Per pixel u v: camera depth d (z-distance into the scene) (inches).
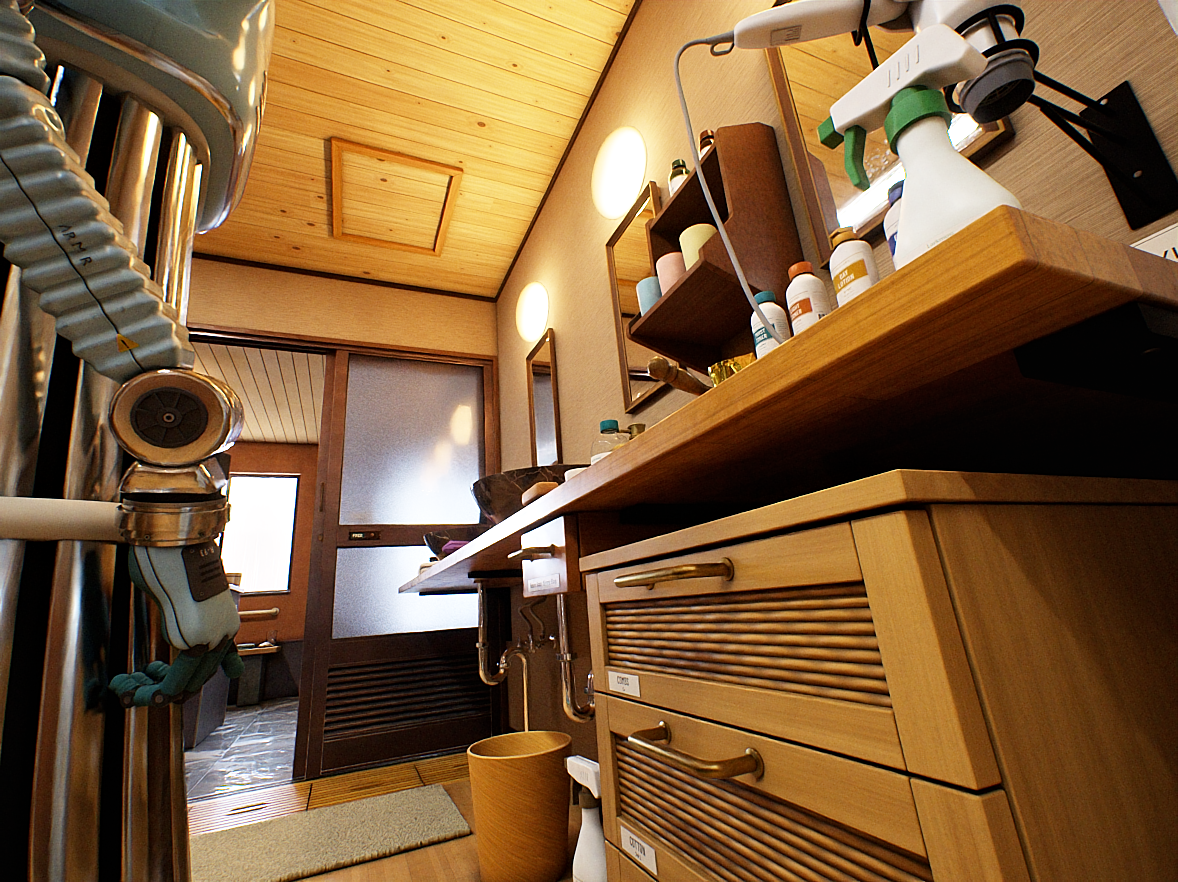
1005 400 15.26
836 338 11.76
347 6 66.78
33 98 13.38
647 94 64.79
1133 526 13.20
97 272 13.76
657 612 18.67
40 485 15.91
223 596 15.86
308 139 84.33
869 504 10.84
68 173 13.48
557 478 45.02
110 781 15.15
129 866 14.72
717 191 46.04
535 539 31.23
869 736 10.73
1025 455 22.74
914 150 13.16
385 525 106.31
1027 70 18.99
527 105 81.35
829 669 11.97
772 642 13.61
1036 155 26.76
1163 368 13.14
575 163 86.12
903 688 10.14
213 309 105.54
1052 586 11.27
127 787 15.15
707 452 18.32
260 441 224.44
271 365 160.56
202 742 129.73
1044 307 10.02
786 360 13.11
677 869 16.38
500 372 123.25
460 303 127.06
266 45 24.34
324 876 55.15
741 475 22.31
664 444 18.05
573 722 74.82
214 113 21.67
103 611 15.53
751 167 41.20
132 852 14.80
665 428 18.05
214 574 15.66
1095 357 12.11
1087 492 12.61
